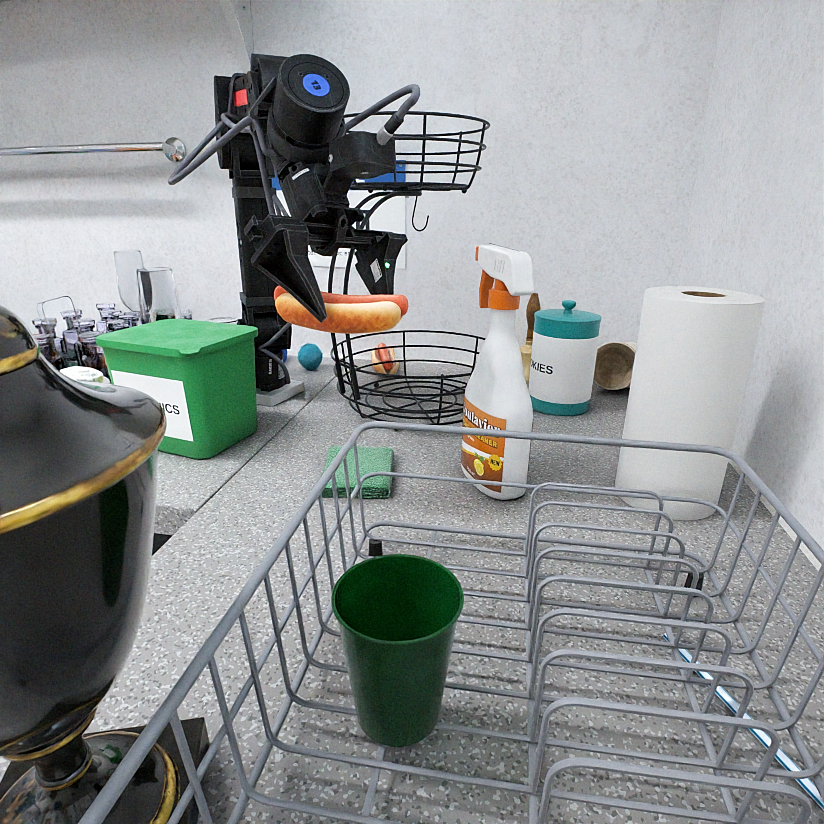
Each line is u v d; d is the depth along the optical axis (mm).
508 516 569
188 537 526
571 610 297
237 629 413
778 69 641
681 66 874
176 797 268
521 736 305
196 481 633
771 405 617
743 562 495
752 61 716
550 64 906
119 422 194
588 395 847
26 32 1031
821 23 548
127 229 1141
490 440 579
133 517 190
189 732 305
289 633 410
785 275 603
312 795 295
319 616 376
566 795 273
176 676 369
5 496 148
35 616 163
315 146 488
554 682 369
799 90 589
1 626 156
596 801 270
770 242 643
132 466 177
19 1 1012
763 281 656
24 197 1155
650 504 570
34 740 192
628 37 873
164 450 702
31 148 1037
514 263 521
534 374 853
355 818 262
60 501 153
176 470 659
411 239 1049
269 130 491
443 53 927
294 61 452
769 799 291
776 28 649
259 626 416
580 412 846
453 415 812
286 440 746
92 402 197
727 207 781
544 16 883
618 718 342
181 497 598
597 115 921
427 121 970
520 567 488
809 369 543
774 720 339
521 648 398
